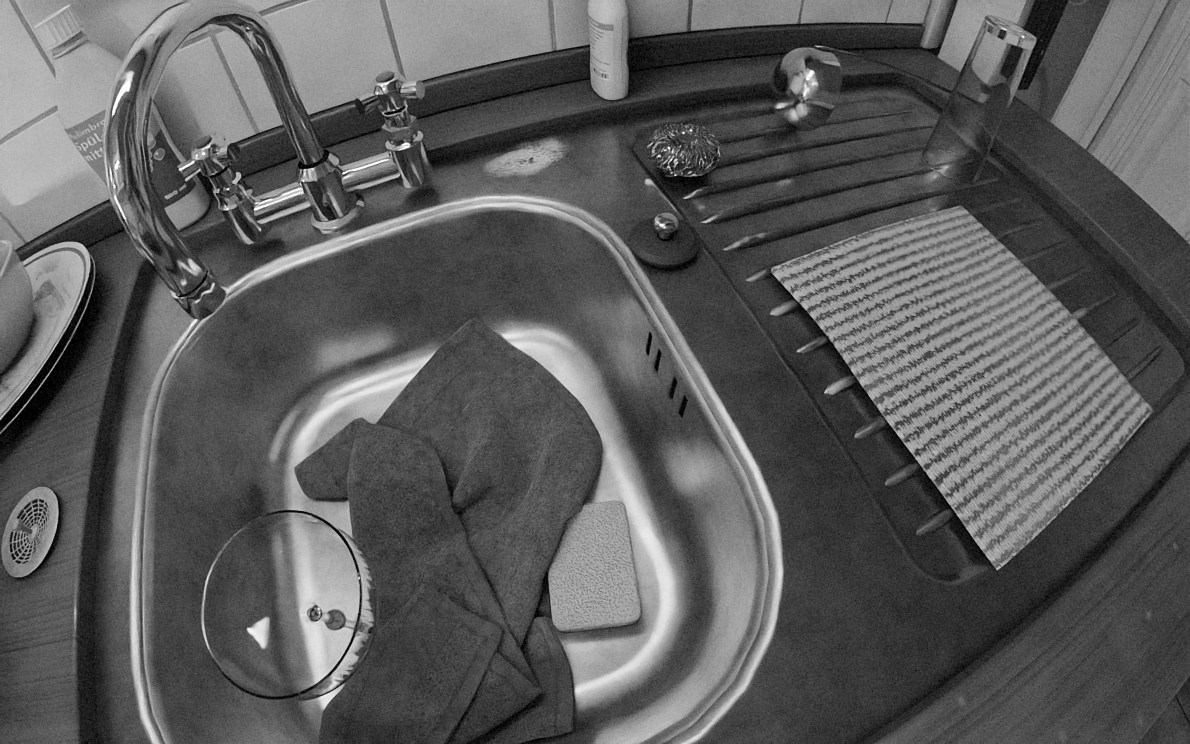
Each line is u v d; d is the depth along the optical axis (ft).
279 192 1.195
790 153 1.504
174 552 0.875
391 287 1.436
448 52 1.414
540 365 1.634
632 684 1.115
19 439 0.854
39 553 0.687
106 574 0.743
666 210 1.304
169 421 1.014
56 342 0.914
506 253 1.481
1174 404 0.938
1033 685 0.602
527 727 1.023
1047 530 0.796
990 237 1.257
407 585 1.217
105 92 0.881
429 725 0.917
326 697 1.075
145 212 0.551
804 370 1.049
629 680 1.126
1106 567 0.695
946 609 0.735
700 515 1.152
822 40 1.812
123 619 0.697
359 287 1.389
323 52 1.250
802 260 1.185
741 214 1.324
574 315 1.597
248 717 0.839
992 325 1.081
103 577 0.738
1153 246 1.228
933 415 0.943
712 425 0.981
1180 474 0.781
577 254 1.390
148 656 0.684
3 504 0.753
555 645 1.127
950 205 1.374
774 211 1.339
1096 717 0.550
